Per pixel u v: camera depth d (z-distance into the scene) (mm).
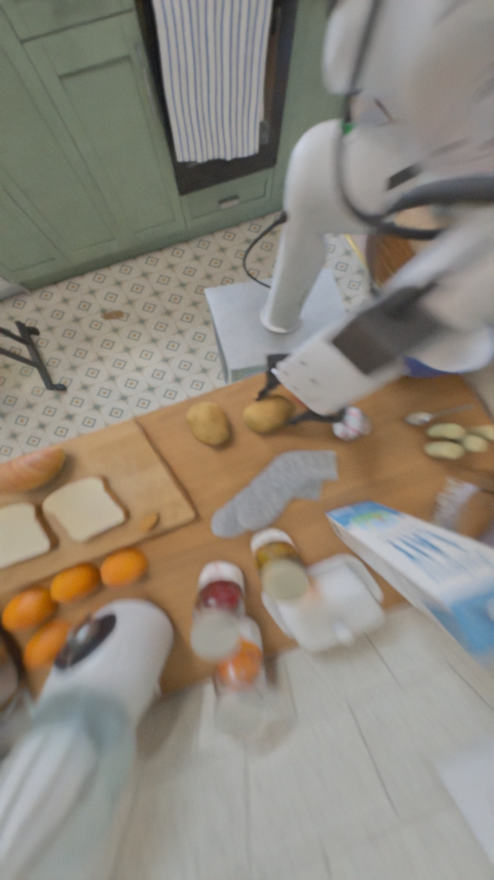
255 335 524
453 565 166
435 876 142
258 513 310
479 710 204
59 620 317
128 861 189
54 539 296
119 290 1275
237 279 1286
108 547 302
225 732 212
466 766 174
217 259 1292
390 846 157
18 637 315
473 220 96
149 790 228
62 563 300
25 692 307
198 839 188
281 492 313
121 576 288
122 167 882
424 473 334
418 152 92
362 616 263
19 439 1222
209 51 660
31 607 293
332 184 236
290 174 243
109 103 726
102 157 837
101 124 762
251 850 174
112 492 301
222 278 1286
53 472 282
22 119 700
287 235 303
